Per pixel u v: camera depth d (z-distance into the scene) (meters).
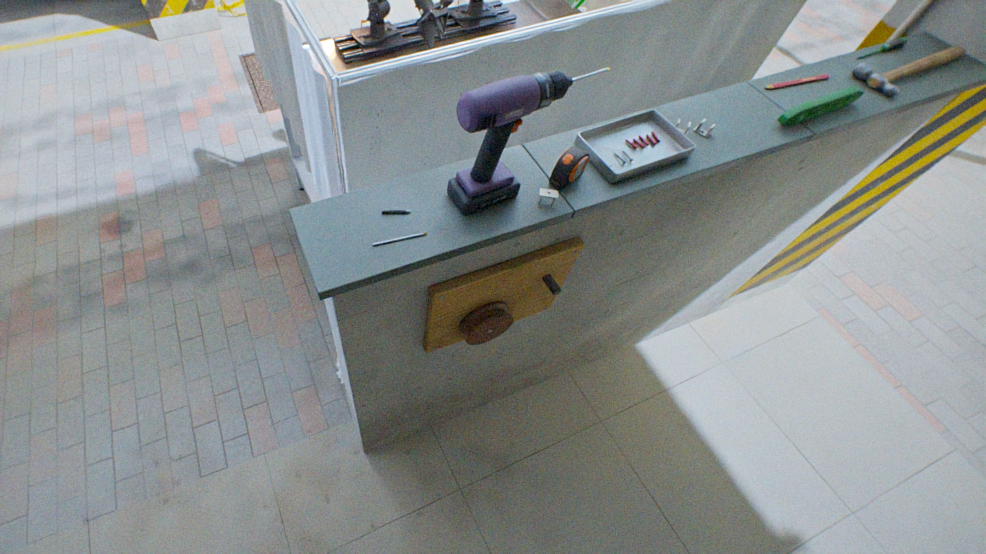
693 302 1.880
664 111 1.048
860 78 1.107
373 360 1.160
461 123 0.733
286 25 1.136
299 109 1.411
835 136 1.132
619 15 1.145
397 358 1.206
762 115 1.042
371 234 0.854
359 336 1.030
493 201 0.874
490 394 1.834
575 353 1.823
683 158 0.959
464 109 0.709
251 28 1.859
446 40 2.063
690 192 1.078
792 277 2.198
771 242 1.628
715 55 1.410
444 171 0.942
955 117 1.333
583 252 1.119
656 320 1.887
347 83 1.015
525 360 1.646
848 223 1.809
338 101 1.007
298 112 1.425
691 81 1.475
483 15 2.090
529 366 1.726
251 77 3.146
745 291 2.066
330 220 0.871
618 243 1.153
